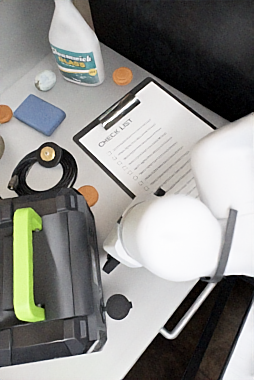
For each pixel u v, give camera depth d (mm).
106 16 846
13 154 717
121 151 692
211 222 290
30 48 772
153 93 744
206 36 666
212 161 306
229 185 300
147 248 282
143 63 880
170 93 741
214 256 289
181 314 1395
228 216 293
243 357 571
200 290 1426
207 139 309
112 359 542
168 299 571
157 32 756
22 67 786
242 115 761
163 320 558
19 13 698
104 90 766
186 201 291
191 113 714
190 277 286
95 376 534
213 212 315
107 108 745
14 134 738
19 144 726
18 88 790
